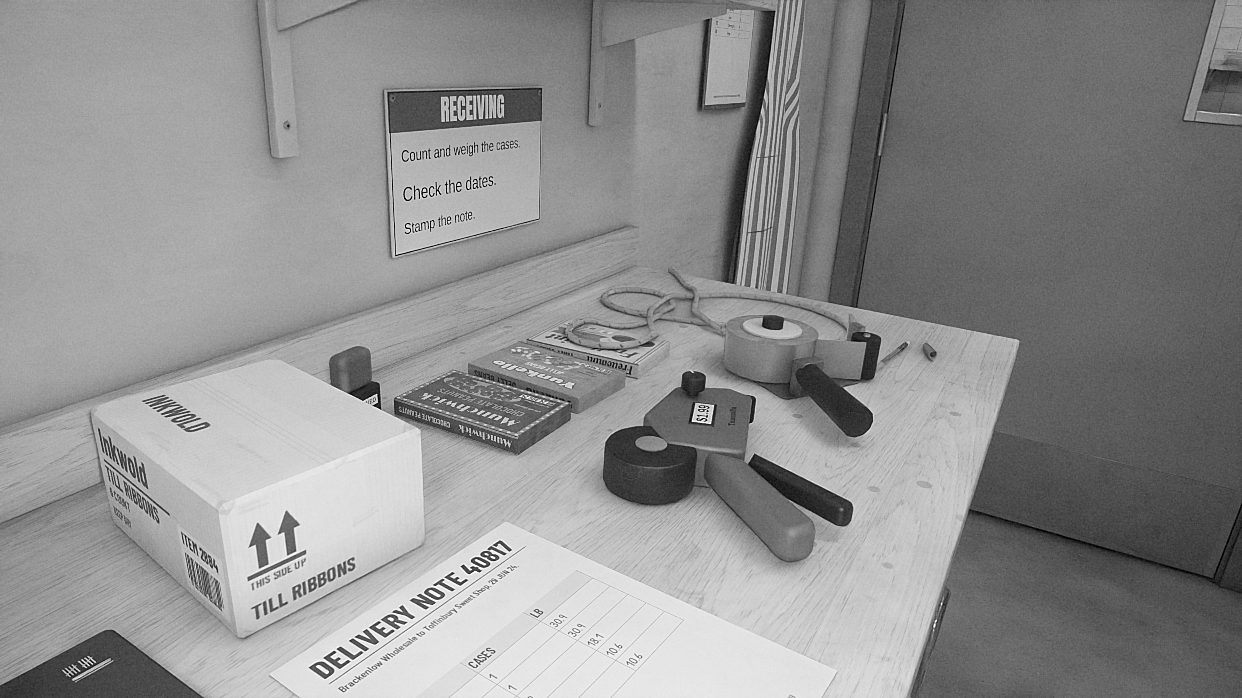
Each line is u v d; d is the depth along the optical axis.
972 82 2.100
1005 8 2.014
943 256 2.263
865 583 0.598
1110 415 2.163
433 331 1.002
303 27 0.771
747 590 0.583
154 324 0.707
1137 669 1.817
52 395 0.644
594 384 0.875
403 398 0.816
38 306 0.620
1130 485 2.186
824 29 2.158
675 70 1.462
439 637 0.519
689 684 0.491
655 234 1.539
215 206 0.733
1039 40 1.997
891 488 0.735
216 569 0.498
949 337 1.155
